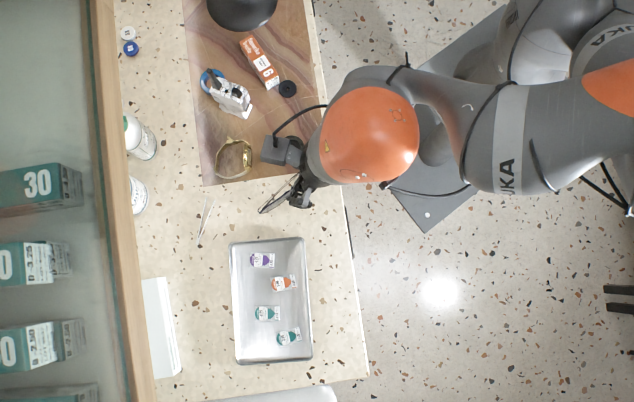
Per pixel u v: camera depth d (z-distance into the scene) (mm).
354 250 1879
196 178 1015
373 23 1969
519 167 565
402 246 1881
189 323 986
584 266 1874
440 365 1837
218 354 980
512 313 1856
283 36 1044
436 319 1854
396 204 1897
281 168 1016
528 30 820
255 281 991
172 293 992
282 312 985
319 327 986
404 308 1858
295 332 973
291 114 1027
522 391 1826
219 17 1037
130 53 1027
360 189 1902
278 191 1013
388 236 1885
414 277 1869
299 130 1024
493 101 577
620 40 627
